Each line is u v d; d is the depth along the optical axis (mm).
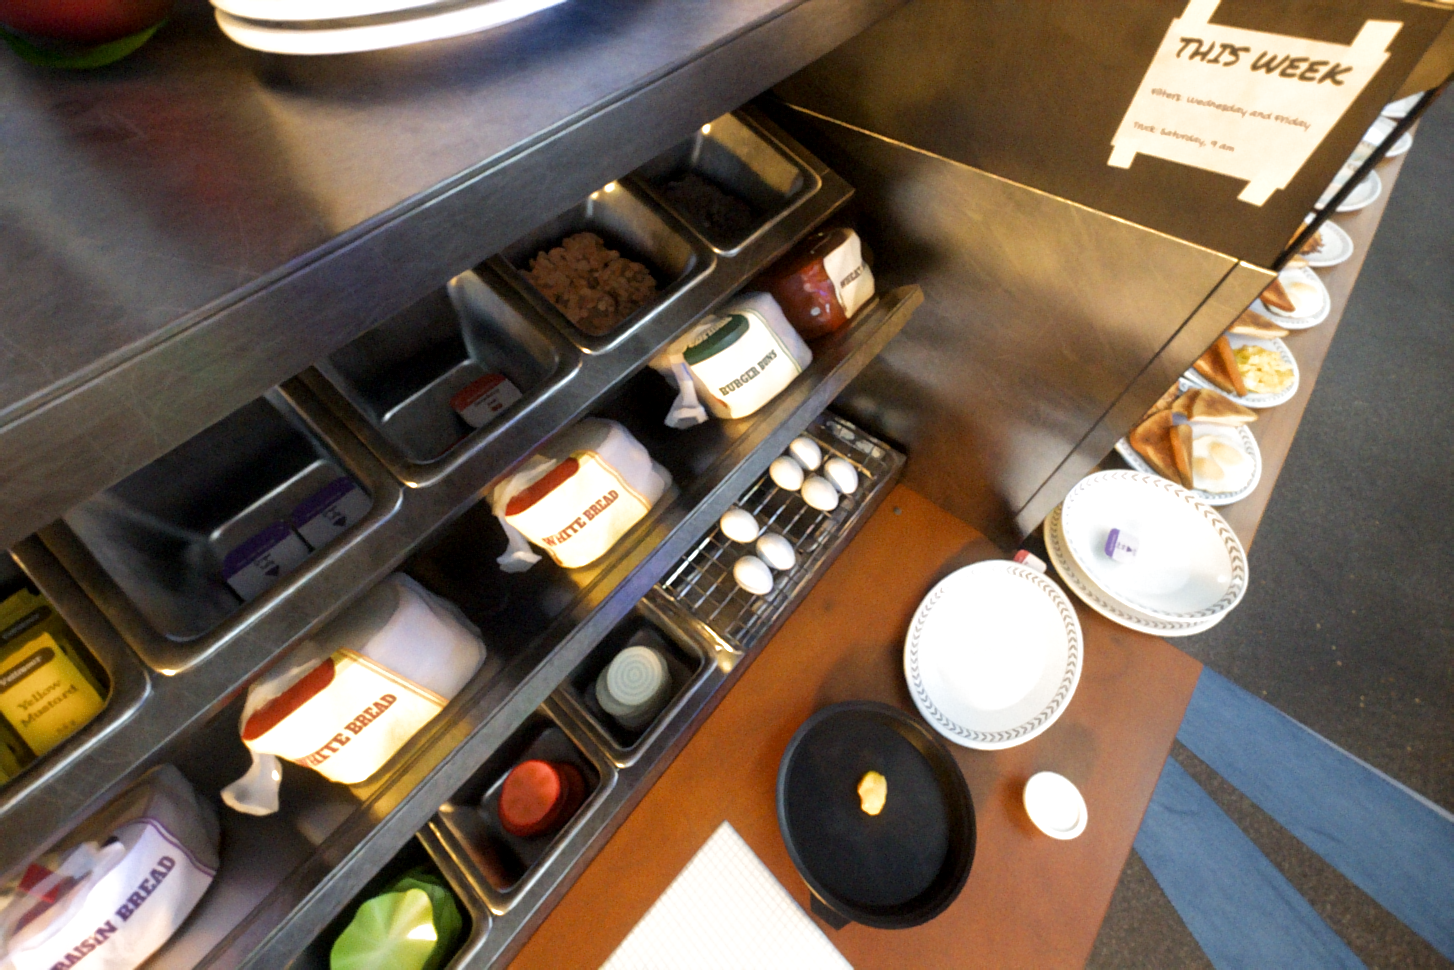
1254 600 1693
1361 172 398
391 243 198
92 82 261
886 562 870
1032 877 648
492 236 227
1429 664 1574
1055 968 604
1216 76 399
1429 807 1388
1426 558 1744
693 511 463
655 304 480
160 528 429
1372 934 1265
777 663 792
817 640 808
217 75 260
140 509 413
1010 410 702
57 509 167
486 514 690
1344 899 1301
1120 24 415
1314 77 370
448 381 576
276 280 179
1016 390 677
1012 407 697
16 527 162
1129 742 720
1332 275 1190
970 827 648
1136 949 1267
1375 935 1264
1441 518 1816
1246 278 459
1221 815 1395
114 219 195
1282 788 1422
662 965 617
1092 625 804
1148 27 407
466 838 633
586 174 245
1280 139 398
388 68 256
